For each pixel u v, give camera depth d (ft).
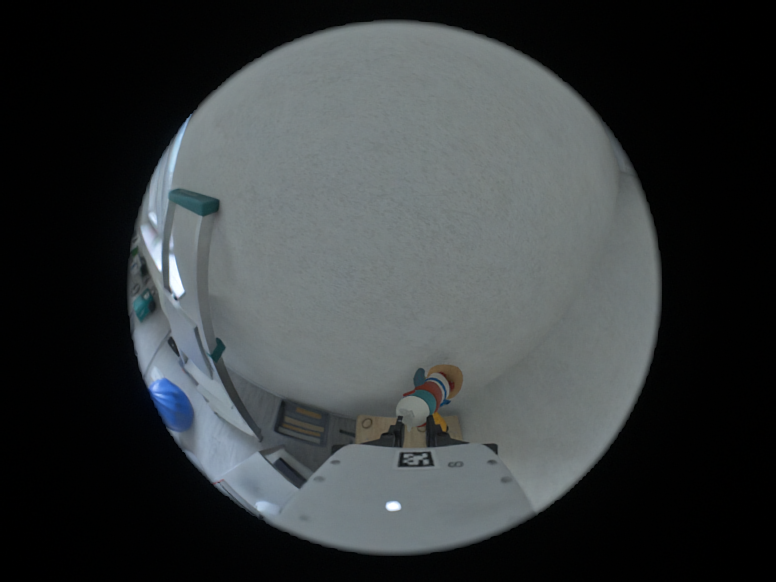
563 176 0.431
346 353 1.283
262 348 1.339
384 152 0.520
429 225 0.722
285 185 0.551
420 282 0.901
